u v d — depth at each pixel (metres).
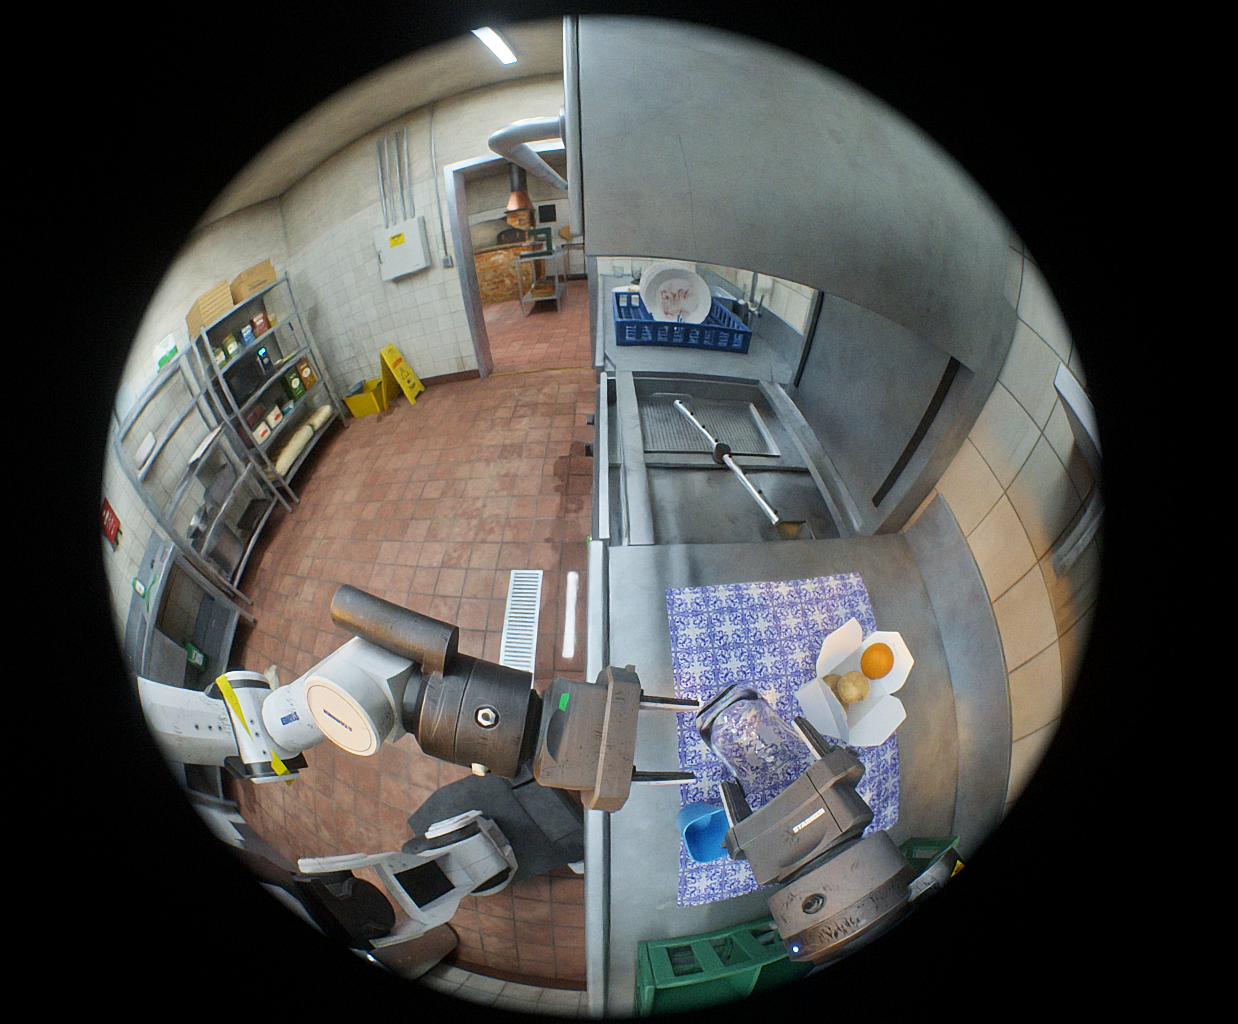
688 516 0.707
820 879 0.053
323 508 1.800
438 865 0.277
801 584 0.480
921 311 0.180
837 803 0.101
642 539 0.550
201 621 0.768
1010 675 0.144
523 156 0.176
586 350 3.012
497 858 0.362
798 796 0.128
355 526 1.691
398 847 0.608
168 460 0.545
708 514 0.709
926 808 0.150
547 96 0.689
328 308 1.823
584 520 1.688
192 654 0.574
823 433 0.741
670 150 0.125
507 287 4.547
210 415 0.944
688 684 0.397
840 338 0.579
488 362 2.726
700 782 0.307
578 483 1.850
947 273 0.121
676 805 0.289
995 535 0.255
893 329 0.387
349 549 1.579
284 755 0.141
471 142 0.964
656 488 0.759
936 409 0.326
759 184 0.137
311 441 1.979
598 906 0.175
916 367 0.356
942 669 0.323
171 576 0.573
